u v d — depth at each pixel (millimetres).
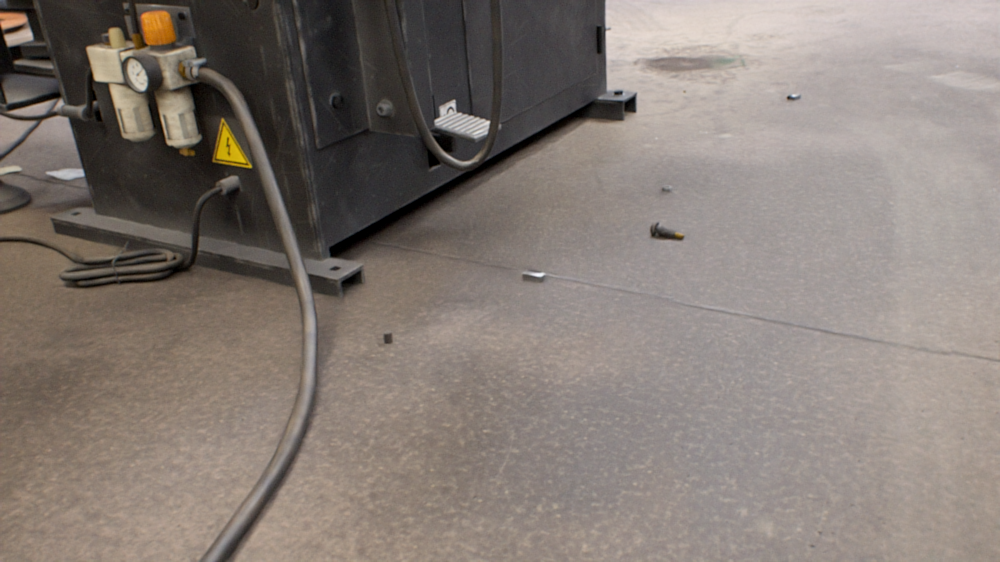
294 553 765
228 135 1217
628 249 1269
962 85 1884
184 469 878
